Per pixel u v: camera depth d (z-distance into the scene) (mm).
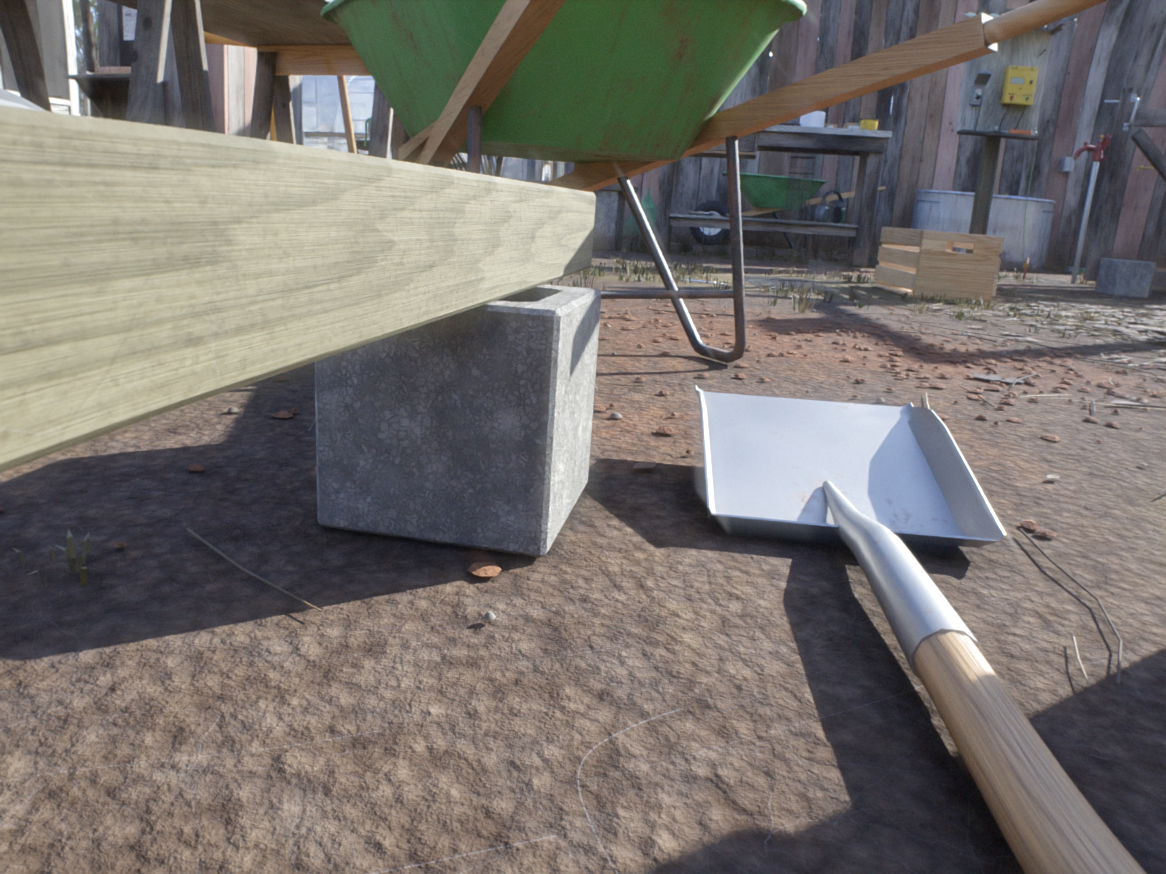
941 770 419
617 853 354
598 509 759
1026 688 500
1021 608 609
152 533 652
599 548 673
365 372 630
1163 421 1281
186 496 734
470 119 1222
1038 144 7324
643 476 863
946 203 7011
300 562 618
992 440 1097
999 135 4886
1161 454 1074
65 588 554
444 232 487
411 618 546
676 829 370
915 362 1691
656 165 1608
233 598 559
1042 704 483
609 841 361
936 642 464
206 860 334
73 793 365
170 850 337
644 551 671
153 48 1514
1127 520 812
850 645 542
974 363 1703
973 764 380
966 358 1743
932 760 427
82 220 215
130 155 229
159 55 1514
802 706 471
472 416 619
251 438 916
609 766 411
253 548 637
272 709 440
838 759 425
